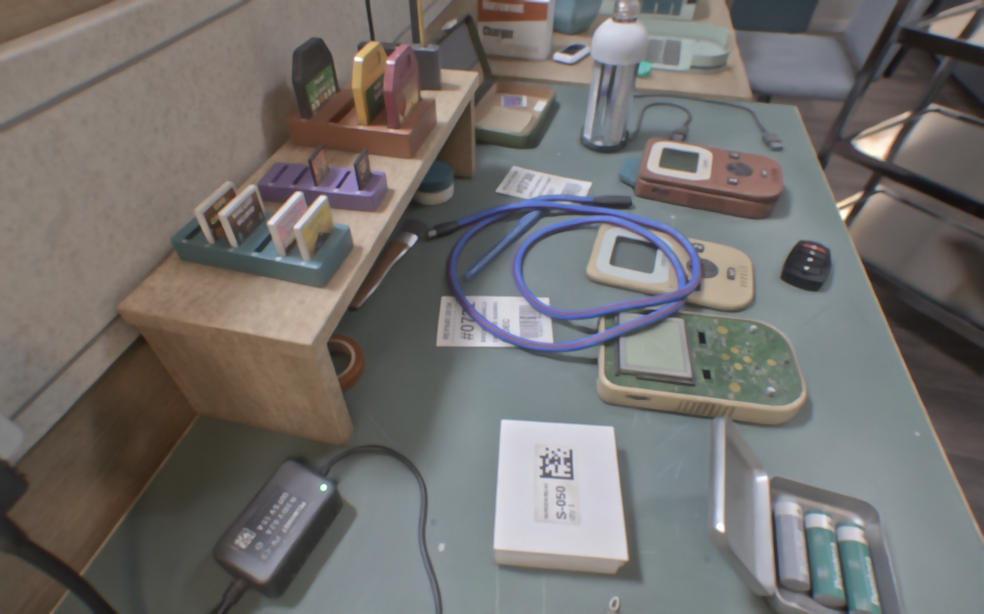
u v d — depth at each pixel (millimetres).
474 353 423
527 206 541
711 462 287
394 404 389
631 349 391
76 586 246
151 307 300
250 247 313
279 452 362
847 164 2075
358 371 400
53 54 254
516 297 466
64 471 310
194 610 294
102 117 283
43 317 269
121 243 306
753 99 2504
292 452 362
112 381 331
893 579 286
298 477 320
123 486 354
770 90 1546
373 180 367
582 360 417
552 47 934
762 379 378
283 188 364
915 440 365
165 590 302
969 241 1436
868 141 1320
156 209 327
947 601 295
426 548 316
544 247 518
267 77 411
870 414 380
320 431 357
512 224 545
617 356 390
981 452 1194
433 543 318
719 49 911
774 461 354
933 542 317
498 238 529
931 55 2841
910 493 338
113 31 281
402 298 469
